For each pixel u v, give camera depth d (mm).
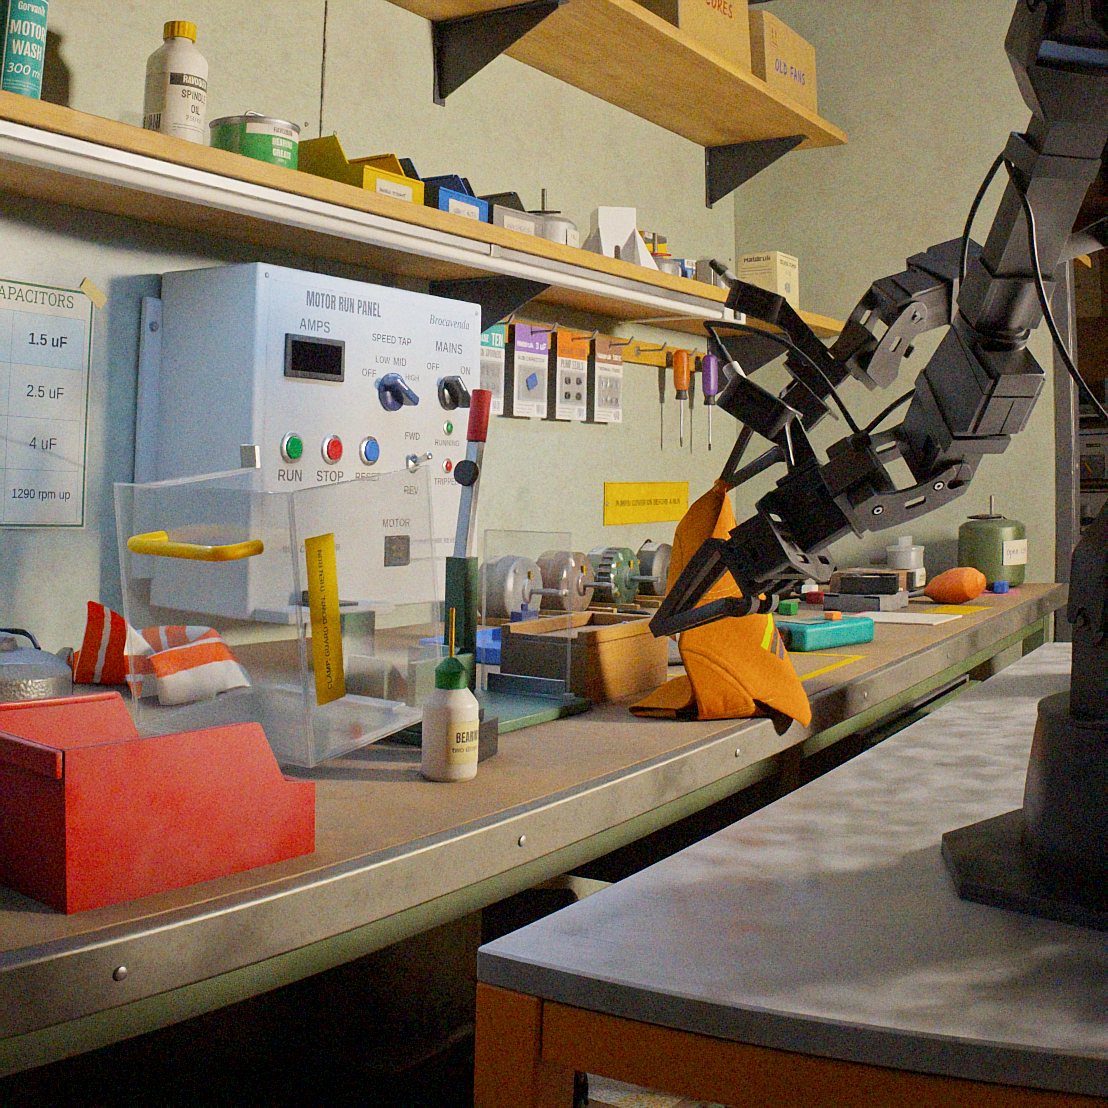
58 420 1273
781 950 486
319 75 1639
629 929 521
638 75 2067
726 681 1021
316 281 1373
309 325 1357
